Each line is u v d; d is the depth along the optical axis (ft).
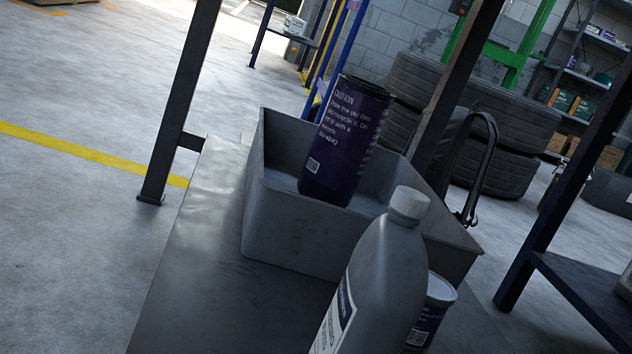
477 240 6.623
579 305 3.931
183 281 2.080
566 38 18.288
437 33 17.779
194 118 6.962
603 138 4.356
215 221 2.682
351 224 2.417
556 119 9.162
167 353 1.676
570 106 17.997
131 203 4.094
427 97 8.971
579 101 17.860
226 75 10.787
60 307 2.739
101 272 3.143
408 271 1.404
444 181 6.003
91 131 5.173
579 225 10.012
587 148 4.378
